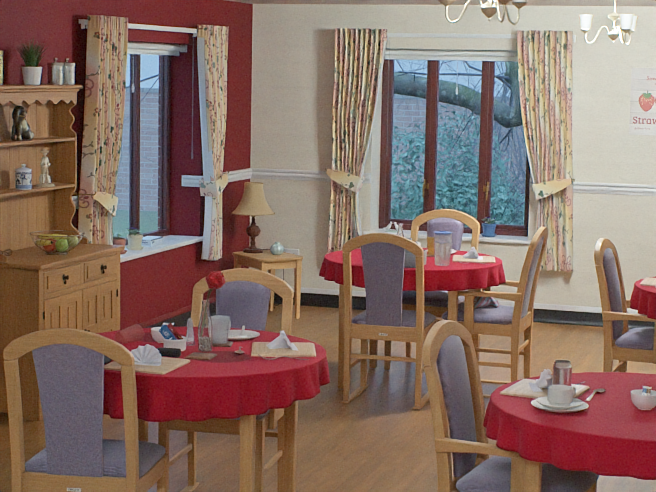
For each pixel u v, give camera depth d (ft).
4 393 25.783
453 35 36.596
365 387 28.687
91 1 29.822
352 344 33.350
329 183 38.216
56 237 26.755
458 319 28.184
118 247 28.061
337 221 37.919
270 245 38.899
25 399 25.666
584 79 35.931
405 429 25.541
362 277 27.649
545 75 35.719
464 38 36.732
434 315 28.274
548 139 36.082
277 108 38.438
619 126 35.792
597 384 17.549
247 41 38.138
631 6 35.406
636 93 35.527
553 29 36.034
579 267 36.451
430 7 36.913
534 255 28.000
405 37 37.191
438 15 36.872
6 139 26.714
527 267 27.646
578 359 32.123
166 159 35.743
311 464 23.159
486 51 37.137
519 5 18.734
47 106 28.081
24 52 26.632
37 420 25.639
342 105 37.378
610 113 35.825
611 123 35.843
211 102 34.768
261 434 19.957
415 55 37.709
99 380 16.474
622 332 26.938
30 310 25.451
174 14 33.711
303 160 38.369
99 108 29.435
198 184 35.675
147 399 17.530
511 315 28.225
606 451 15.011
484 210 37.843
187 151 35.719
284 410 20.073
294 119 38.326
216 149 35.298
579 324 36.531
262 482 20.095
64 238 26.816
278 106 38.423
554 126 35.946
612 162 35.934
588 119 36.003
